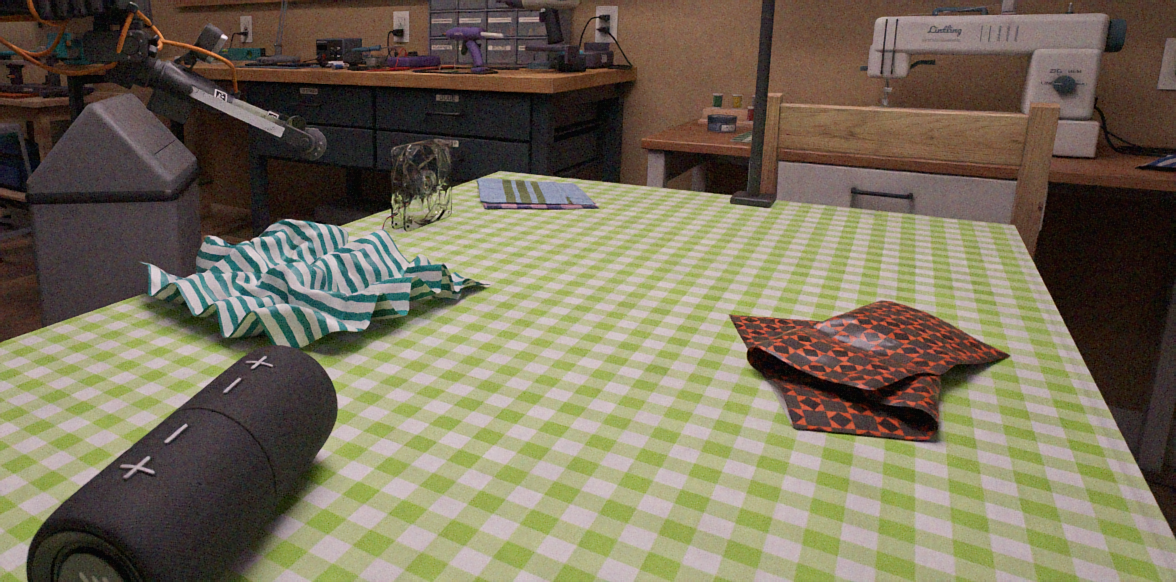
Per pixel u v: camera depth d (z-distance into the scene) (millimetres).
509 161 1957
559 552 407
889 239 997
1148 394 1696
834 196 1599
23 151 3138
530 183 1351
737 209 1175
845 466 482
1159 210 1675
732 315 737
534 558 403
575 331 709
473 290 825
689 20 2213
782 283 831
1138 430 1744
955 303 763
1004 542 408
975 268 872
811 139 1285
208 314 710
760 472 477
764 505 444
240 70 2457
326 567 398
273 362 470
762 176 1346
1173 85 1628
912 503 443
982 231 1030
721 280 845
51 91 3583
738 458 493
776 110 1301
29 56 941
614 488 464
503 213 1169
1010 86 1795
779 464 485
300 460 435
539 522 433
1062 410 547
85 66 2977
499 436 527
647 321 730
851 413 532
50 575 336
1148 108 1660
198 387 605
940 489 456
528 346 677
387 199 2995
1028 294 785
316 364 489
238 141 3456
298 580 389
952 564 392
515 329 716
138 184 1890
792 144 1305
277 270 752
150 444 376
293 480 432
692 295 799
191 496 349
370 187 3037
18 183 3838
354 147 2259
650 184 1854
